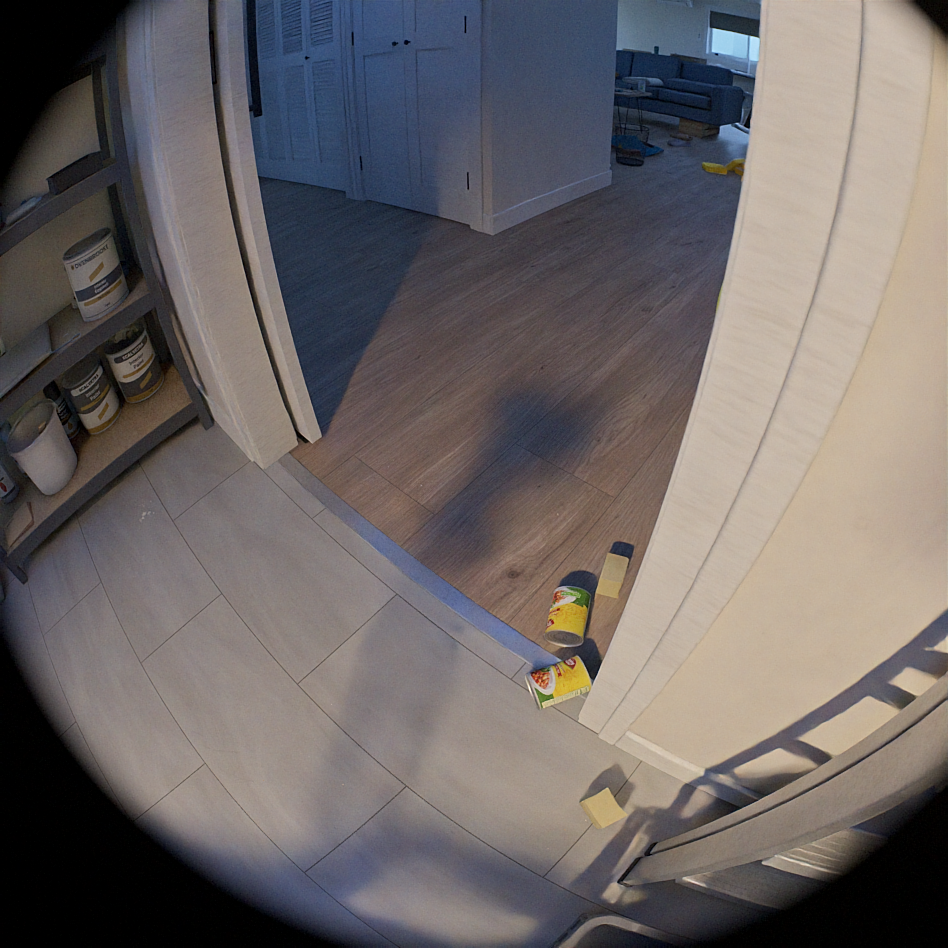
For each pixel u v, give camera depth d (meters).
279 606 0.999
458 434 1.411
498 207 2.357
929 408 0.222
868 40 0.134
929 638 0.282
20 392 0.790
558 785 0.742
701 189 3.156
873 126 0.160
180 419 1.300
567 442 1.393
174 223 0.824
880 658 0.327
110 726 0.672
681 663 0.494
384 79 2.241
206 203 0.852
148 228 1.041
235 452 1.339
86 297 0.936
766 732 0.498
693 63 4.679
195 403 1.330
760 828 0.326
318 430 1.355
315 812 0.659
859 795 0.216
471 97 2.003
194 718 0.758
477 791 0.731
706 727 0.580
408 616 1.009
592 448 1.377
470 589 1.064
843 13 0.136
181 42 0.596
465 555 1.129
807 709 0.425
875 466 0.264
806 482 0.306
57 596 0.884
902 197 0.169
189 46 0.617
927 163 0.160
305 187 3.204
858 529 0.293
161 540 1.089
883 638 0.316
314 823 0.640
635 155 3.757
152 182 0.853
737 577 0.372
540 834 0.665
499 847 0.643
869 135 0.164
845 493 0.289
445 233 2.426
